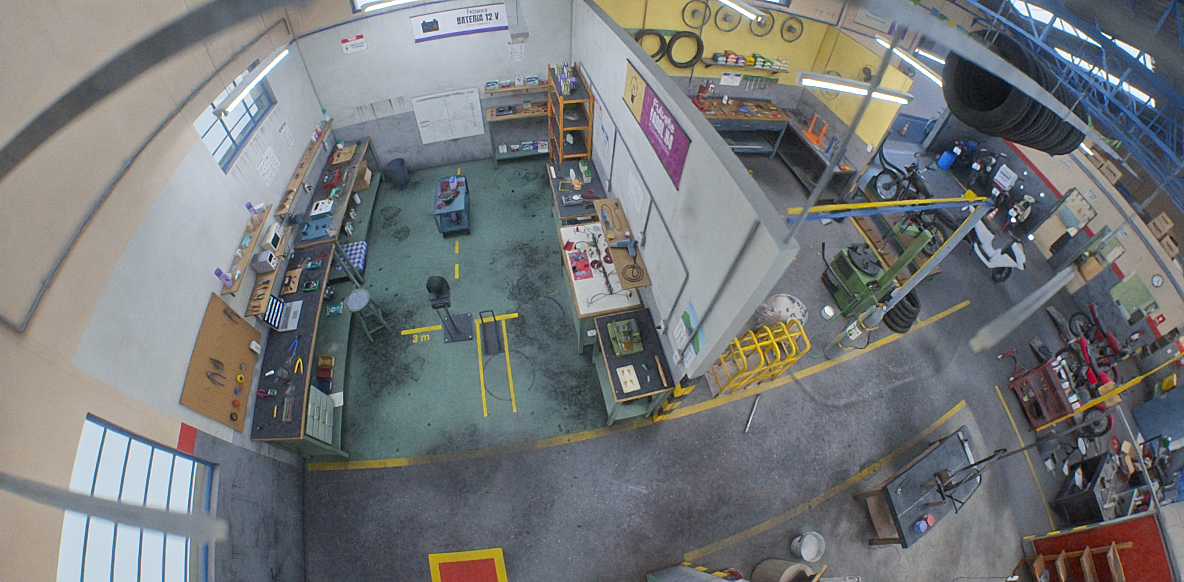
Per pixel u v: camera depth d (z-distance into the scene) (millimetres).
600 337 3024
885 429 3366
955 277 4859
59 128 204
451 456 3193
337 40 3534
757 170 5989
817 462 3207
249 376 2421
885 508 2697
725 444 3360
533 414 3496
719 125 5349
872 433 3351
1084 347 2885
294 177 3473
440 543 2707
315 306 3054
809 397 3640
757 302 1728
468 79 4590
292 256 3367
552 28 4264
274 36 2832
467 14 3830
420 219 4947
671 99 2071
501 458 3224
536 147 5613
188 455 1575
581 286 3424
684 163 2089
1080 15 1486
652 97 2324
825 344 4037
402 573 2494
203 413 1776
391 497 2895
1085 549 1230
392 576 2462
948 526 2572
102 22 776
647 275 3078
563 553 2748
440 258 4555
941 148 7664
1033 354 3885
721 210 1782
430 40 3969
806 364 3879
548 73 4395
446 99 4725
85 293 934
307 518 2626
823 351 3980
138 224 1365
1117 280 3436
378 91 4315
